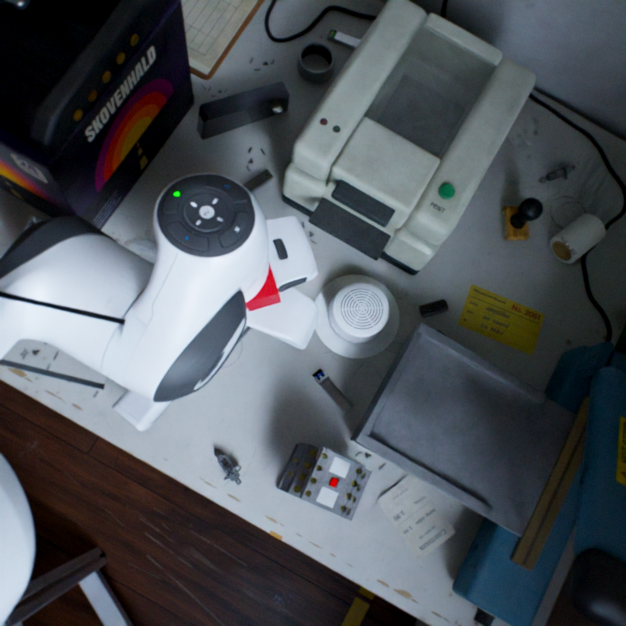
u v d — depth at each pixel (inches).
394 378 28.68
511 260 34.30
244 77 34.70
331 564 29.69
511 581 28.00
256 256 19.59
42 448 56.16
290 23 35.81
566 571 30.99
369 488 30.68
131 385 19.47
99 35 23.59
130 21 24.01
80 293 18.74
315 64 35.43
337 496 25.81
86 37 23.62
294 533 29.78
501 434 29.19
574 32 33.21
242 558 56.24
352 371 31.84
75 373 30.13
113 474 56.43
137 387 19.40
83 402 29.89
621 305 34.53
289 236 24.54
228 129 33.64
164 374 18.89
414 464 27.93
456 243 34.11
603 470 24.04
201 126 32.60
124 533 55.47
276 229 24.44
